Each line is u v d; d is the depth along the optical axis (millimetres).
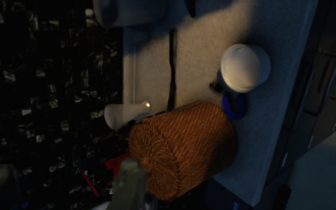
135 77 976
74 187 1022
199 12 692
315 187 1535
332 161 1431
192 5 699
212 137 647
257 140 658
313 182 1537
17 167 849
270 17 560
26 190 902
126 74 953
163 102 892
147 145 642
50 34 761
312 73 600
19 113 789
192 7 701
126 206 187
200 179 642
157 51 851
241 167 716
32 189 913
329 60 750
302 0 508
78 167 997
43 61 777
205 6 674
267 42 578
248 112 658
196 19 705
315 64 699
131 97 1007
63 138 912
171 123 626
